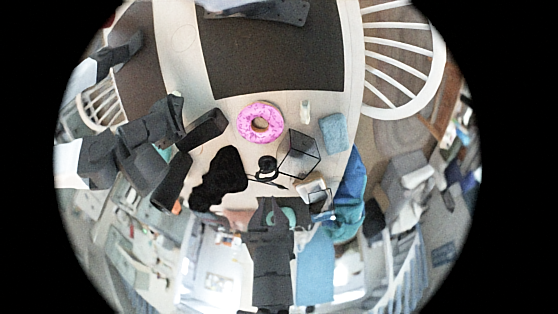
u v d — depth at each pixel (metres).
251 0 0.058
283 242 0.187
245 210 0.664
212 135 0.305
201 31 0.168
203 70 0.242
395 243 1.734
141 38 0.119
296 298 0.940
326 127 0.295
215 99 0.293
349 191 0.486
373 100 0.870
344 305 1.147
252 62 0.232
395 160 1.199
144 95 0.263
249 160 0.426
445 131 0.346
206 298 1.563
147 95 0.264
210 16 0.136
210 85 0.268
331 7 0.110
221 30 0.174
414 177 0.900
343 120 0.275
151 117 0.174
